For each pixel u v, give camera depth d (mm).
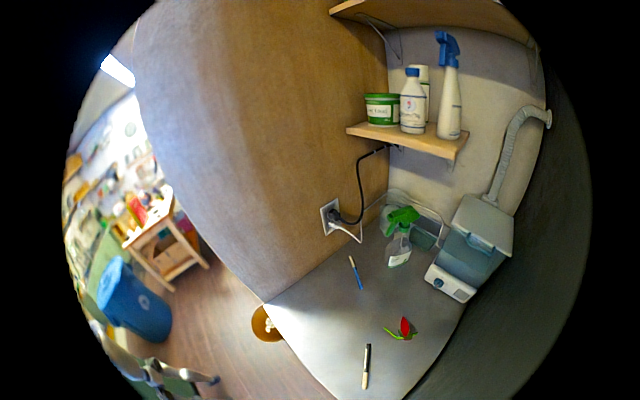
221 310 1282
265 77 252
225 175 287
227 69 201
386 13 218
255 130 290
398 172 644
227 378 752
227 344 1012
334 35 280
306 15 217
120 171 1645
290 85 290
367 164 562
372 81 420
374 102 360
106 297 380
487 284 321
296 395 701
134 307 671
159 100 147
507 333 106
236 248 362
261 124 293
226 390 655
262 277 452
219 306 1315
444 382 157
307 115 348
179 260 1476
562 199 81
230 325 1166
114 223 1473
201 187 262
